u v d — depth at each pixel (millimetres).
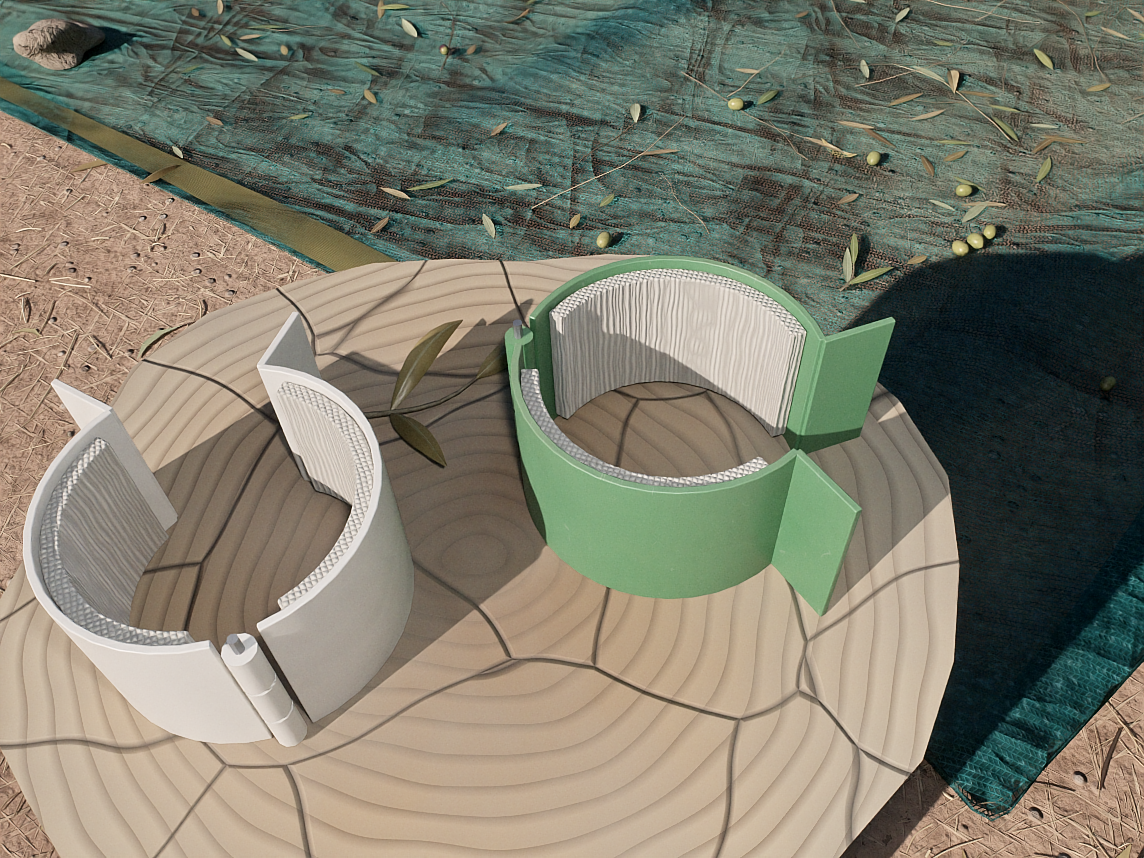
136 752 346
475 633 371
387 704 354
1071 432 977
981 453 964
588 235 1192
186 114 1383
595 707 351
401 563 360
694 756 339
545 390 413
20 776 342
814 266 1134
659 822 325
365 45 1485
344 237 1191
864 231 1179
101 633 302
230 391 453
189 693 314
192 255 1192
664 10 1490
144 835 328
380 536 331
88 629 303
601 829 324
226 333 477
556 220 1201
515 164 1286
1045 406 999
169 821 330
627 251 1161
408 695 356
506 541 396
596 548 363
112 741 349
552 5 1545
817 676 355
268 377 367
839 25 1465
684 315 408
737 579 376
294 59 1466
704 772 335
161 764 343
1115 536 873
